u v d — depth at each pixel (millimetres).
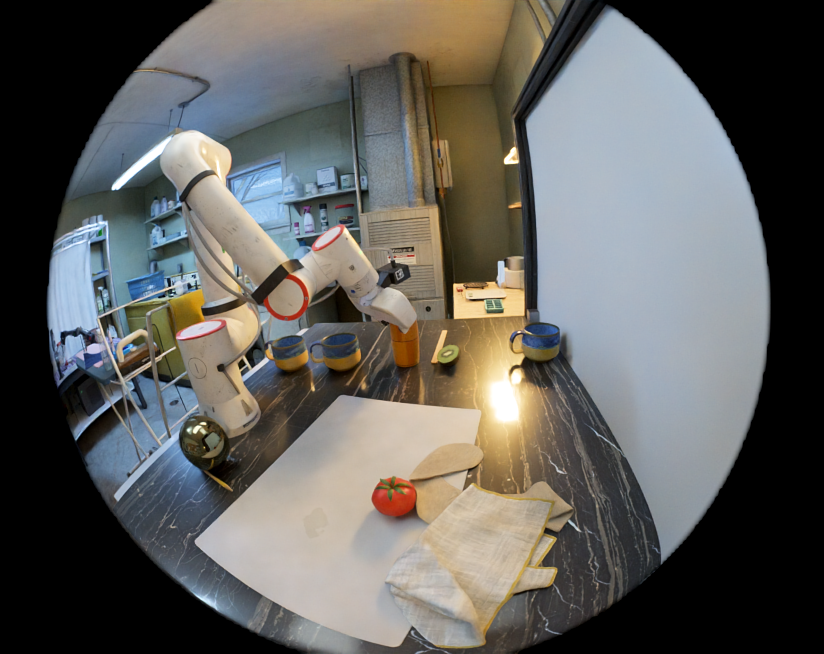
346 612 176
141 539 153
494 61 1588
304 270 540
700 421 177
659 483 225
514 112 817
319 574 229
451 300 2593
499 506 320
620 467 326
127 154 1520
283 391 676
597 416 460
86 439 1079
